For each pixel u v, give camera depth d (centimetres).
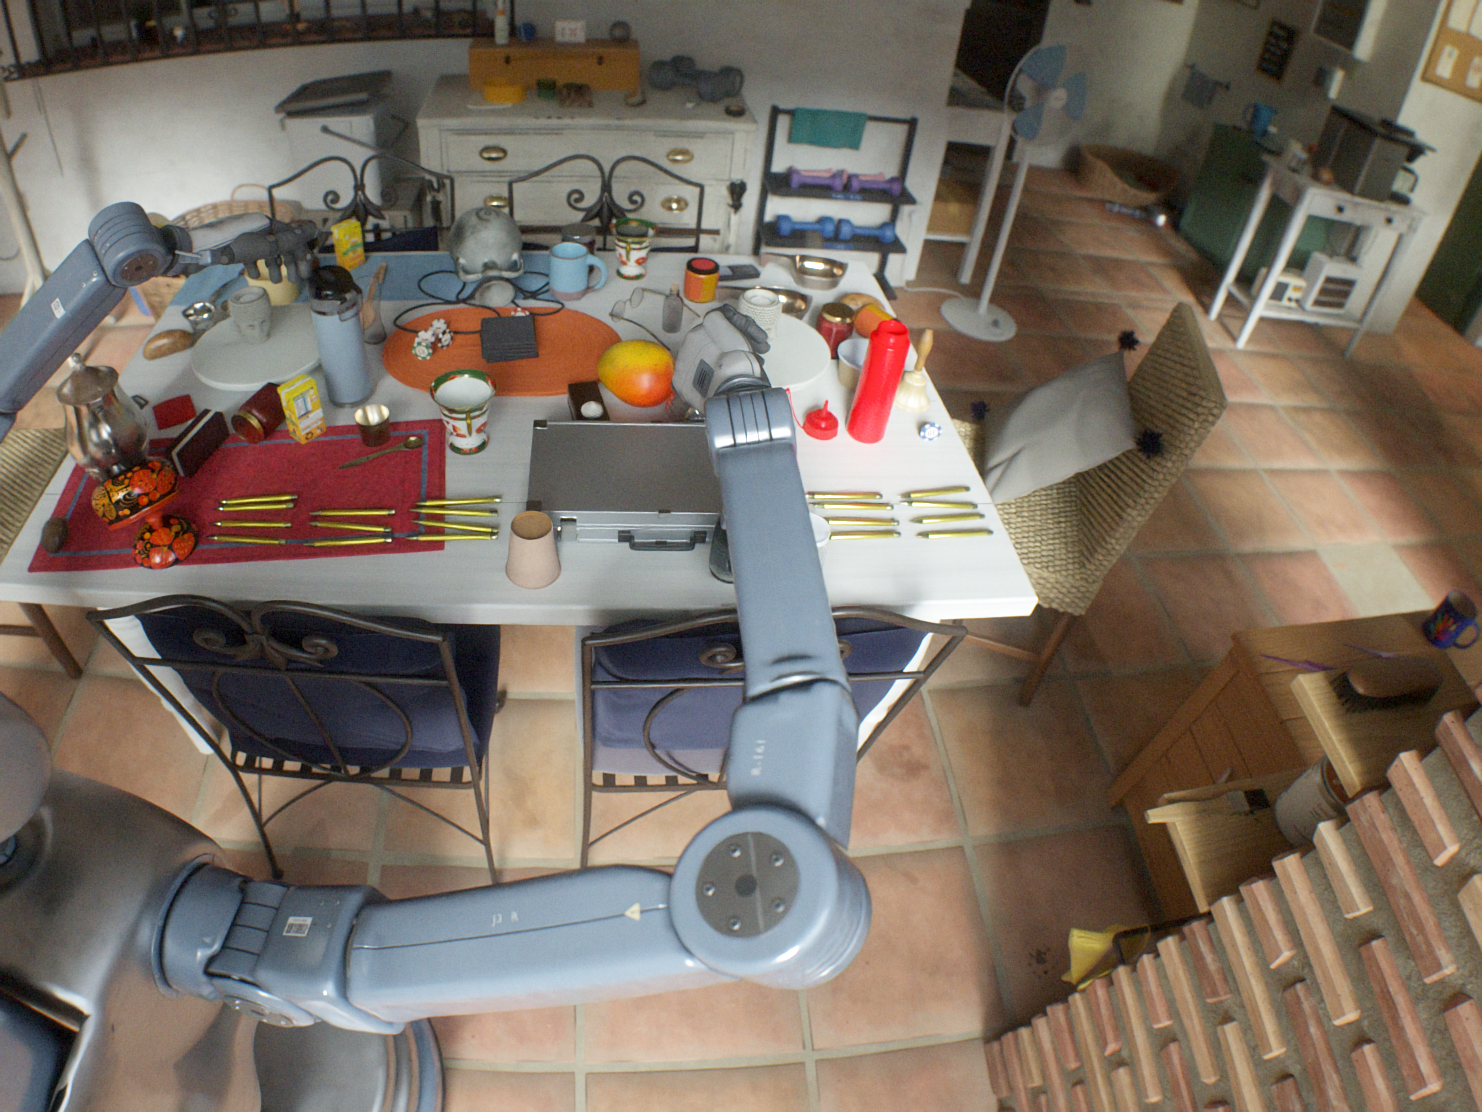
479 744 135.0
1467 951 45.0
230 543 121.5
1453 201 297.7
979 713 188.4
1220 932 77.3
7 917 55.2
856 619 109.0
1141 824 154.8
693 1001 139.8
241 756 176.2
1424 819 52.2
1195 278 377.2
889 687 111.7
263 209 319.2
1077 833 162.8
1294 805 85.6
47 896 57.4
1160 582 219.6
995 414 185.6
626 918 51.6
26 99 279.3
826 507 130.0
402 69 284.5
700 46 280.8
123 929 58.8
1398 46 265.6
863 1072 128.0
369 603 114.8
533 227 266.2
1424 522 238.8
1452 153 281.2
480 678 142.1
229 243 103.4
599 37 278.7
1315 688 71.1
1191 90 417.8
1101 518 160.1
